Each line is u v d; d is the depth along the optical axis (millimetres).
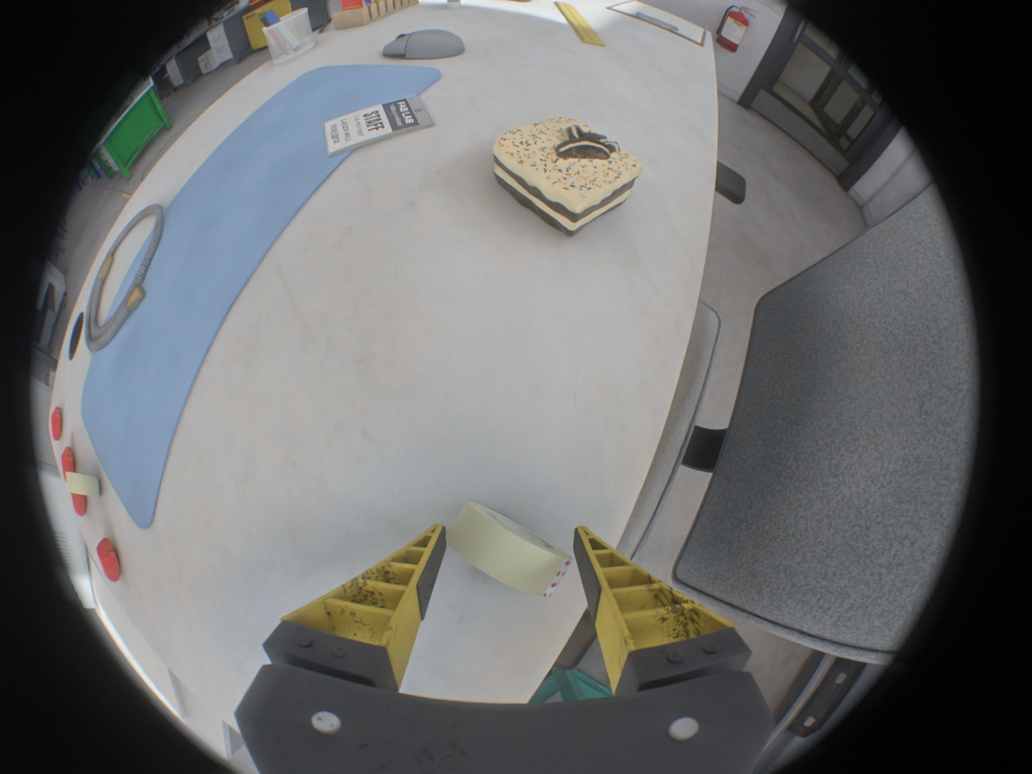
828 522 174
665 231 231
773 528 229
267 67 308
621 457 191
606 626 88
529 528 180
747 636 793
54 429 126
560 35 325
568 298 212
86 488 121
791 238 1205
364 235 217
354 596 96
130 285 185
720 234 1150
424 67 275
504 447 189
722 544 283
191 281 201
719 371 1007
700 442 529
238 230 213
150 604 134
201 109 1394
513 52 297
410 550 126
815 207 1318
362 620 83
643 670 59
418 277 210
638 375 203
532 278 214
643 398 200
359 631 84
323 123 246
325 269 209
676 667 57
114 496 153
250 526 168
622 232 228
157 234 203
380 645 68
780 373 323
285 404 187
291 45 279
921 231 104
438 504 180
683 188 246
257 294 203
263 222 215
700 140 271
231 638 144
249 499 172
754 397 357
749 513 268
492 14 346
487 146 243
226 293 199
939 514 57
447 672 156
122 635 164
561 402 197
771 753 416
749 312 1072
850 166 1276
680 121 277
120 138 746
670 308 215
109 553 122
